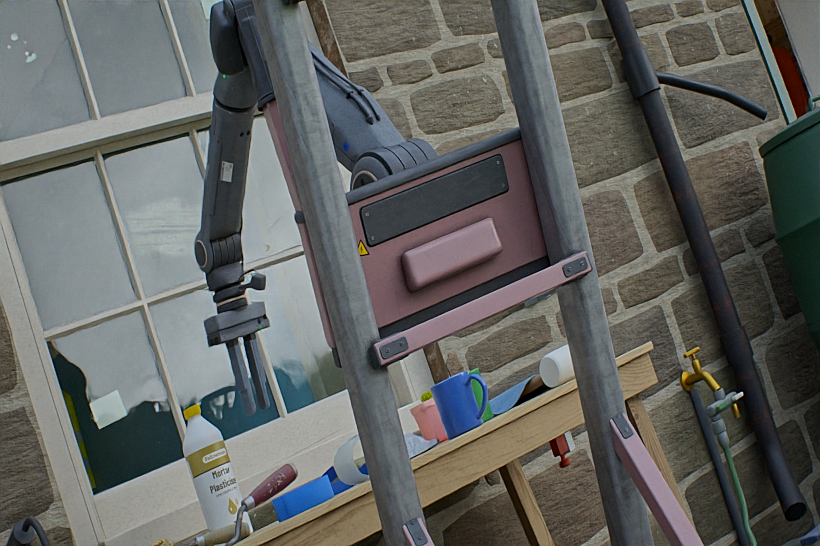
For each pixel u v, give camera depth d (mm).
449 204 1984
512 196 2034
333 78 2133
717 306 3734
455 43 3495
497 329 3309
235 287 2520
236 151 2412
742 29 4284
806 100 6148
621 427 2029
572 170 2000
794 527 3768
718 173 3996
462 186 1993
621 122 3790
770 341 3931
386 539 1932
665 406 3583
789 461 3830
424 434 2859
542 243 2058
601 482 2089
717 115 4071
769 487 3747
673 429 3577
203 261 2516
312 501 2202
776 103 4289
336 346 1913
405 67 3365
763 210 4086
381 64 3325
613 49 3864
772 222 4089
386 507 1893
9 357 2549
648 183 3792
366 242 1929
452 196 1986
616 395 2040
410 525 1886
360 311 1852
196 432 2566
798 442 3879
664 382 3606
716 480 3621
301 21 1809
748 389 3706
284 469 2335
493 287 2026
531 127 1992
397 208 1947
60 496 2536
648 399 3555
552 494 3264
